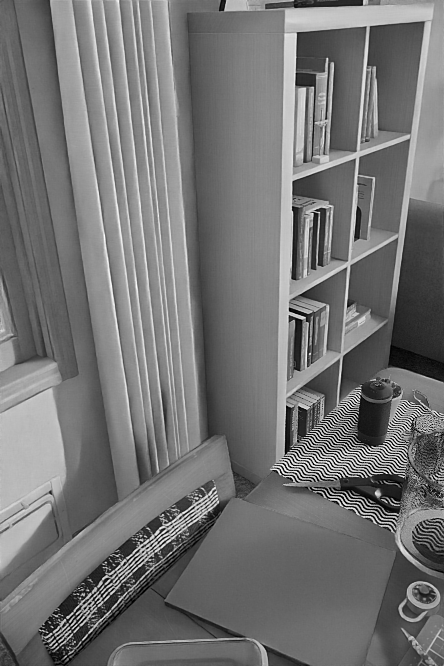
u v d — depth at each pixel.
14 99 1.296
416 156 2.904
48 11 1.305
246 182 1.653
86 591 0.875
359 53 1.696
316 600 0.891
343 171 1.876
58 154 1.431
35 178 1.386
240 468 2.197
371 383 1.177
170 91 1.455
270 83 1.478
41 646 0.819
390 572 0.940
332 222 1.977
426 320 2.605
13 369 1.572
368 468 1.151
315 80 1.627
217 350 2.024
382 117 2.094
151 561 0.965
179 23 1.582
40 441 1.665
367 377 2.587
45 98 1.362
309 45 1.791
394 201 2.185
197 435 1.959
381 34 1.987
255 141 1.578
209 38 1.552
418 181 3.010
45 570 0.833
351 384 2.632
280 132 1.513
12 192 1.402
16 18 1.243
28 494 1.684
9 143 1.337
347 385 2.626
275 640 0.837
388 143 1.951
